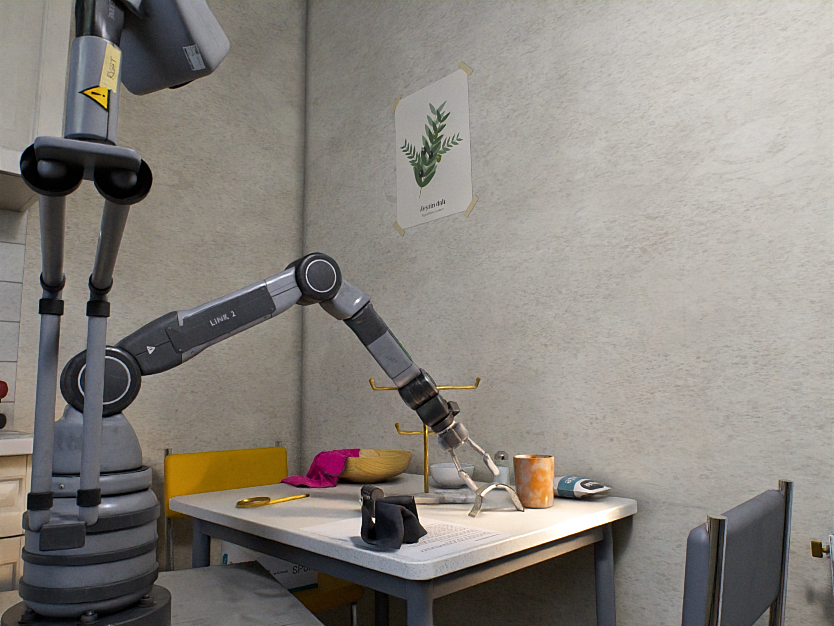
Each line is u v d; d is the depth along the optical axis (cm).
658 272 130.4
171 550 164.4
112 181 42.8
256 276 210.7
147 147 188.3
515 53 162.8
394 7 200.1
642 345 131.6
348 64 215.4
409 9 194.8
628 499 127.4
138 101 187.7
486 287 163.2
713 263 122.6
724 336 119.9
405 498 94.0
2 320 156.8
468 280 167.9
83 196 173.7
